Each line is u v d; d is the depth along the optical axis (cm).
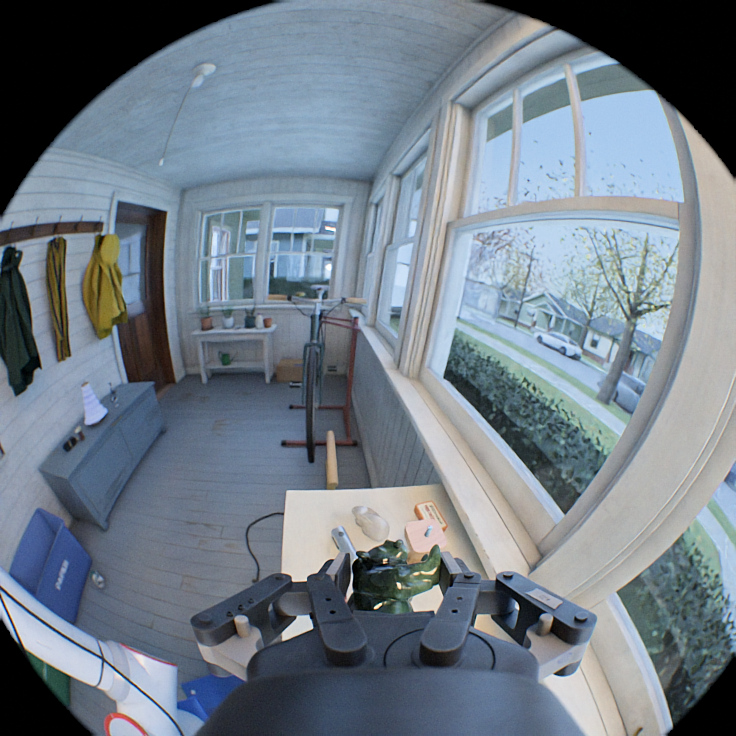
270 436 181.9
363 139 100.9
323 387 266.2
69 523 58.2
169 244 155.3
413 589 11.3
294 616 9.0
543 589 6.9
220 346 249.8
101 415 86.7
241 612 6.1
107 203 49.2
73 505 58.2
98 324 83.4
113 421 92.6
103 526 71.7
